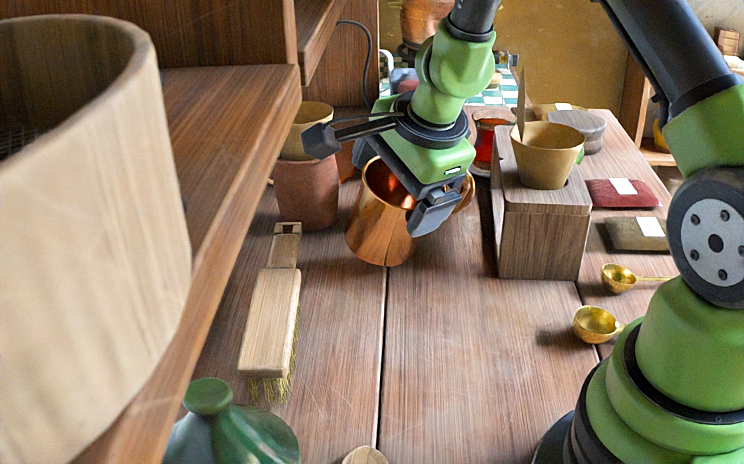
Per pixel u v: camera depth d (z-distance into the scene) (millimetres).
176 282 125
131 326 105
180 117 223
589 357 609
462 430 537
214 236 157
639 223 786
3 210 74
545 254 701
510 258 709
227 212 168
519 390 575
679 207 308
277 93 241
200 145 201
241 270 750
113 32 143
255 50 273
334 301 697
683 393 325
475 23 476
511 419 545
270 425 457
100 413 99
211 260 154
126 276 102
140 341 108
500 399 567
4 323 78
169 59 277
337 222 839
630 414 348
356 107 1194
